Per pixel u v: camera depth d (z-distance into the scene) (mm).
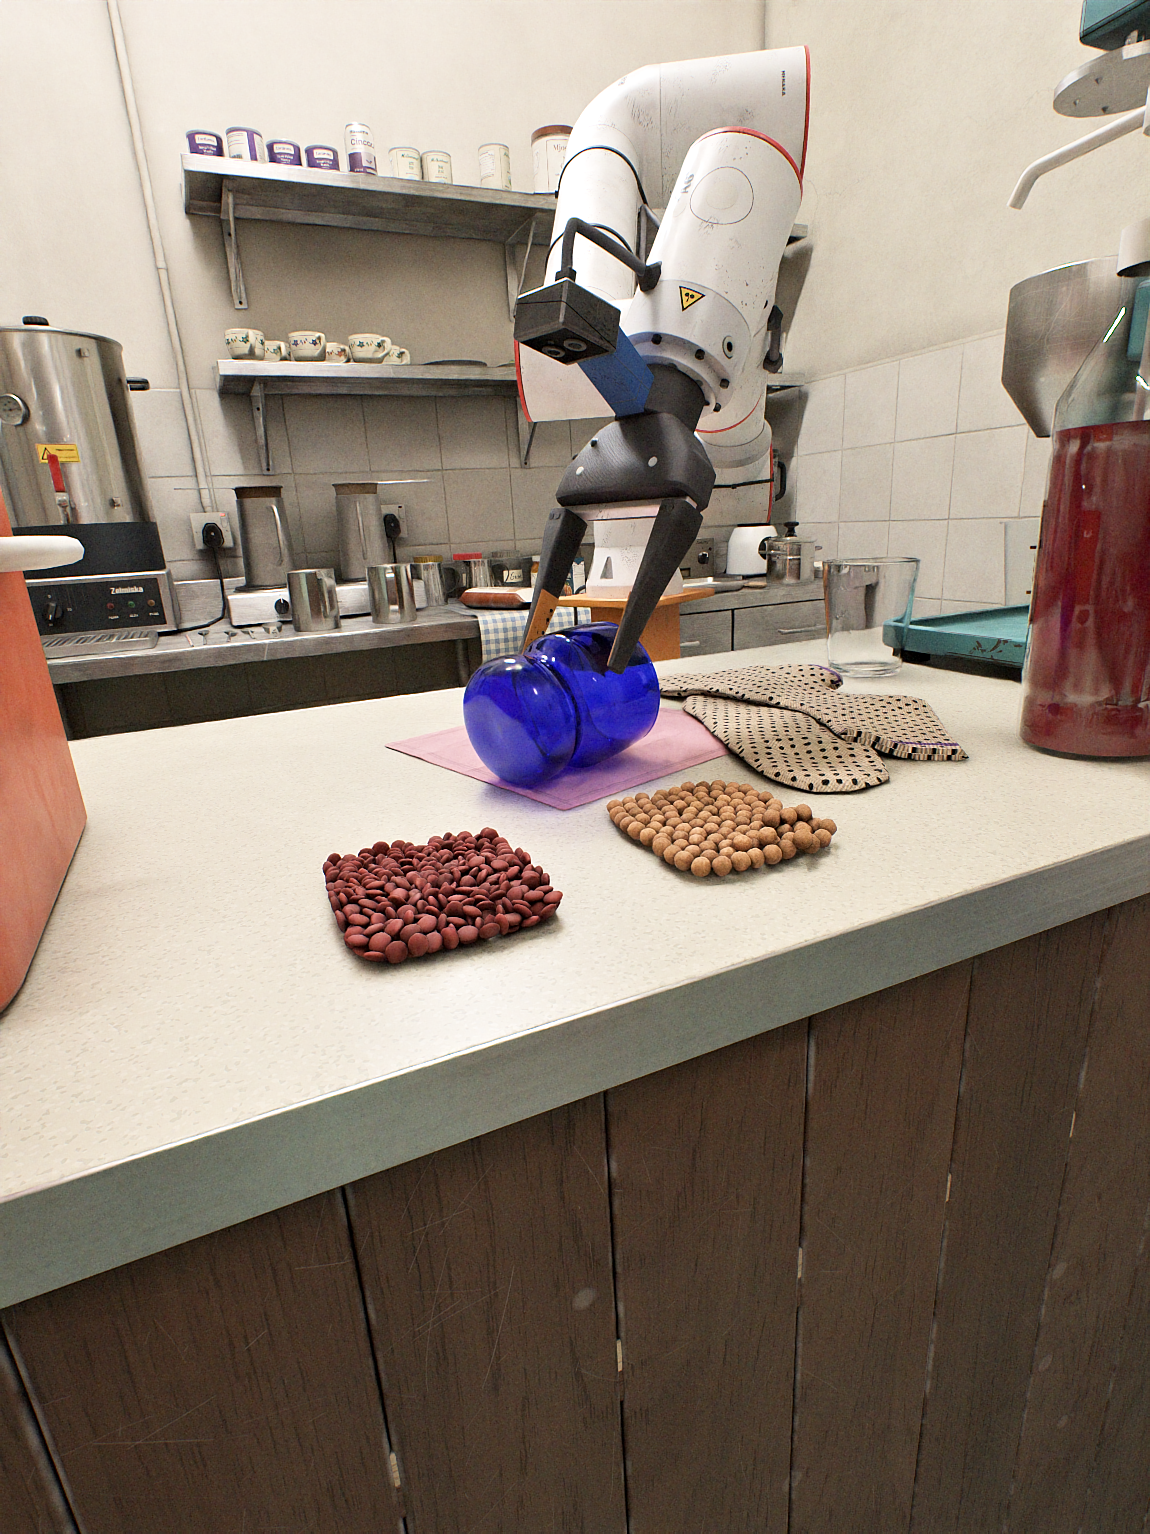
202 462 1988
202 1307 245
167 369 1926
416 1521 308
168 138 1814
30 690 378
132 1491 252
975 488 1947
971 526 1975
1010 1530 552
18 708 350
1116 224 1570
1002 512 1893
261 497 1873
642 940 300
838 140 2142
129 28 1739
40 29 1681
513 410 2287
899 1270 406
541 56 2087
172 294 1892
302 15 1858
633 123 774
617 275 635
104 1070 243
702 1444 373
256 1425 265
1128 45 586
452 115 2037
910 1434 456
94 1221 207
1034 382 674
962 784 446
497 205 1977
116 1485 249
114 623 1721
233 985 285
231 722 690
